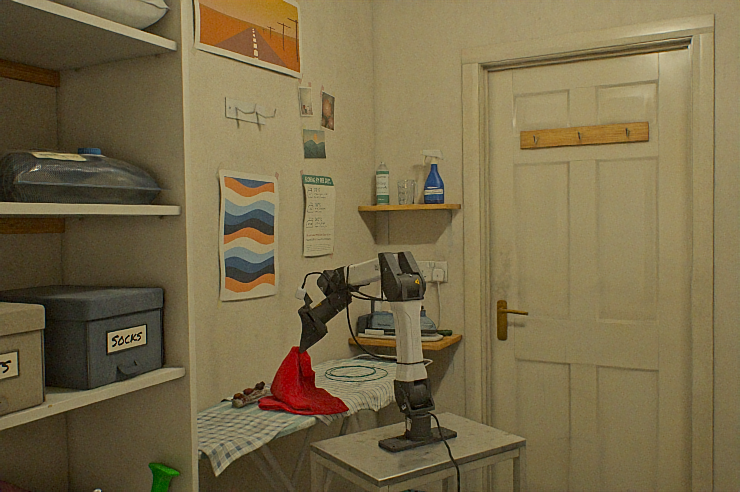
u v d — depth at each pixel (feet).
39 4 3.536
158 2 4.352
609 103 8.404
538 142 8.777
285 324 7.664
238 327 6.916
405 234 9.471
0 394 3.380
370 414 9.538
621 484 8.513
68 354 3.933
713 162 7.602
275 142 7.482
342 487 8.835
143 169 4.619
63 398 3.731
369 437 5.497
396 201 9.516
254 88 7.142
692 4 7.683
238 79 6.905
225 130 6.725
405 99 9.391
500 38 8.732
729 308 7.627
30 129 4.824
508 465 9.181
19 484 4.755
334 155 8.628
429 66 9.206
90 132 4.848
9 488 4.064
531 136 8.817
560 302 8.788
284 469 7.655
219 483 6.659
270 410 6.014
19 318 3.454
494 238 9.149
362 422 9.325
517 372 9.101
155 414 4.656
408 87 9.363
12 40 4.122
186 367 4.506
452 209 9.130
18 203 3.434
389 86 9.498
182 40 4.422
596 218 8.531
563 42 8.314
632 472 8.446
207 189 6.492
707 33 7.577
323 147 8.373
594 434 8.636
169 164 4.507
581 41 8.214
